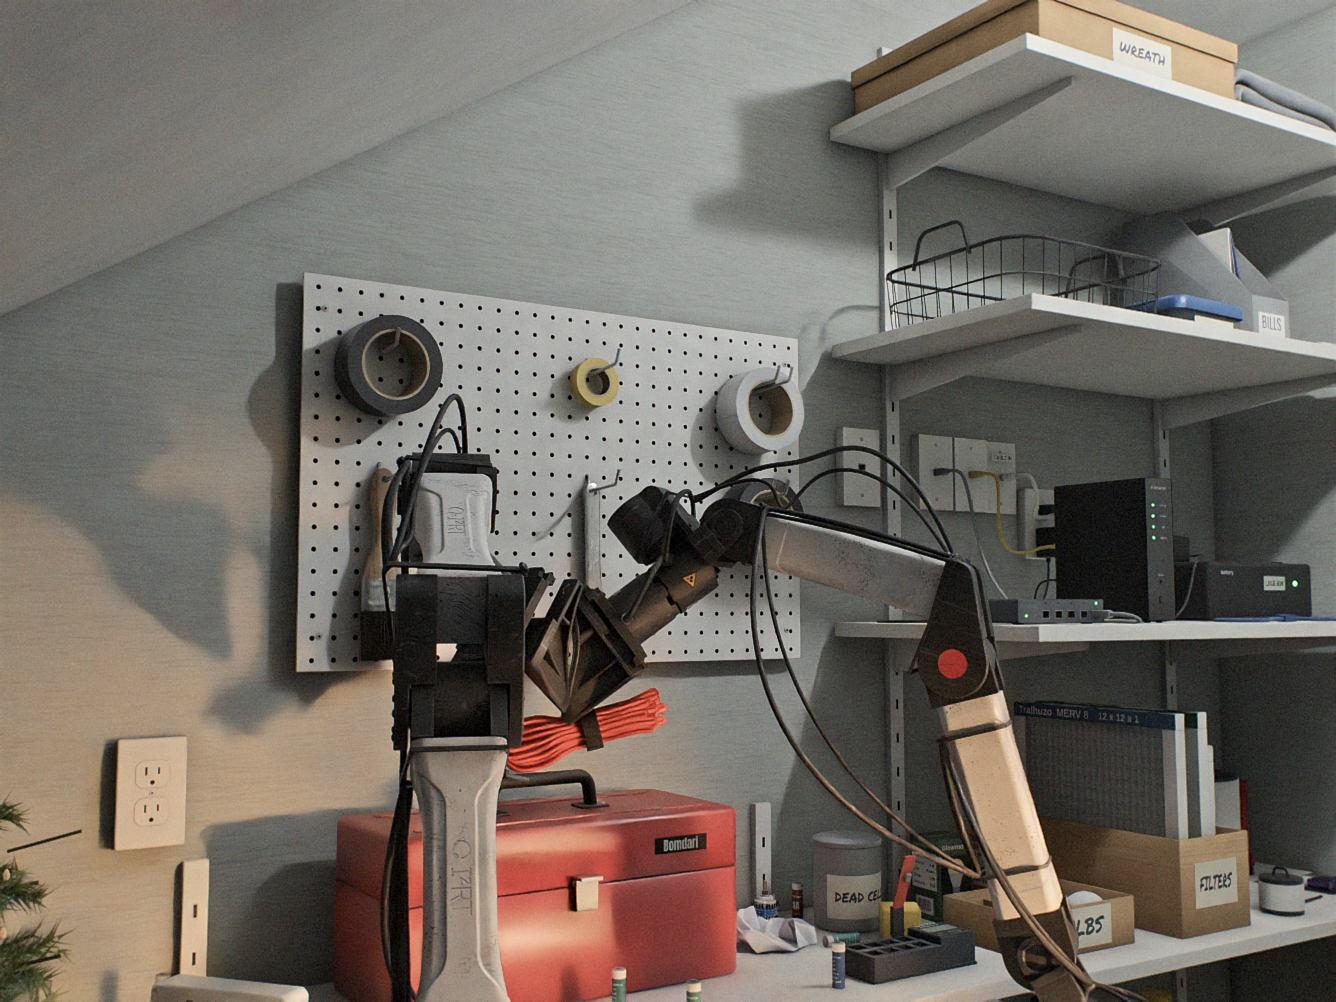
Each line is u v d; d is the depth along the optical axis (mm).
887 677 1988
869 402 2012
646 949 1467
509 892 1383
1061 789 1977
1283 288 2345
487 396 1645
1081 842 1918
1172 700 2328
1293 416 2319
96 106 765
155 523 1447
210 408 1486
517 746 951
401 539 942
